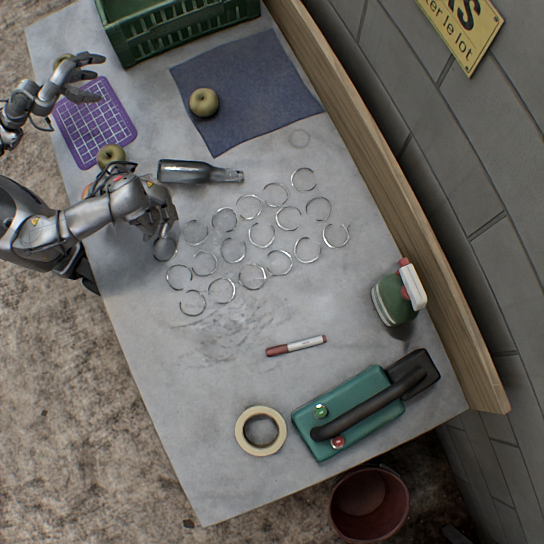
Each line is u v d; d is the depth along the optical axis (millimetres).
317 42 1097
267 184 1249
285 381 1174
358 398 1084
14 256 926
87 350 1978
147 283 1210
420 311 1199
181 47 1315
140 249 1223
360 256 1220
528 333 910
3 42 2227
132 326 1194
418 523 1864
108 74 1304
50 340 1983
